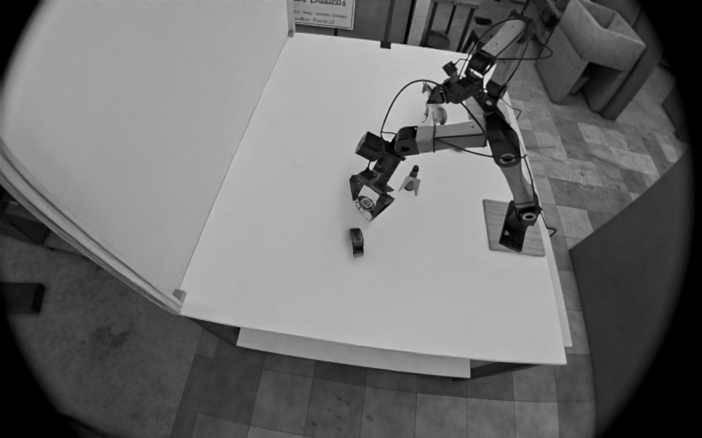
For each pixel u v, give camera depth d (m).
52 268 1.633
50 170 0.409
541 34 3.209
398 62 1.537
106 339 1.451
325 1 2.325
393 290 0.882
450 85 1.083
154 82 0.628
